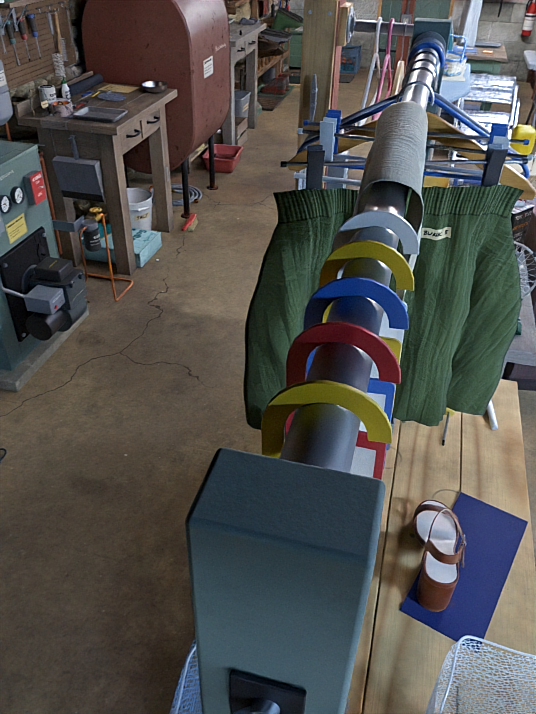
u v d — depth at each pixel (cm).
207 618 23.6
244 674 25.1
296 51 778.8
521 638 96.5
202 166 503.9
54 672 174.8
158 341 305.3
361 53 797.5
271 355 104.0
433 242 93.6
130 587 196.7
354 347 33.6
